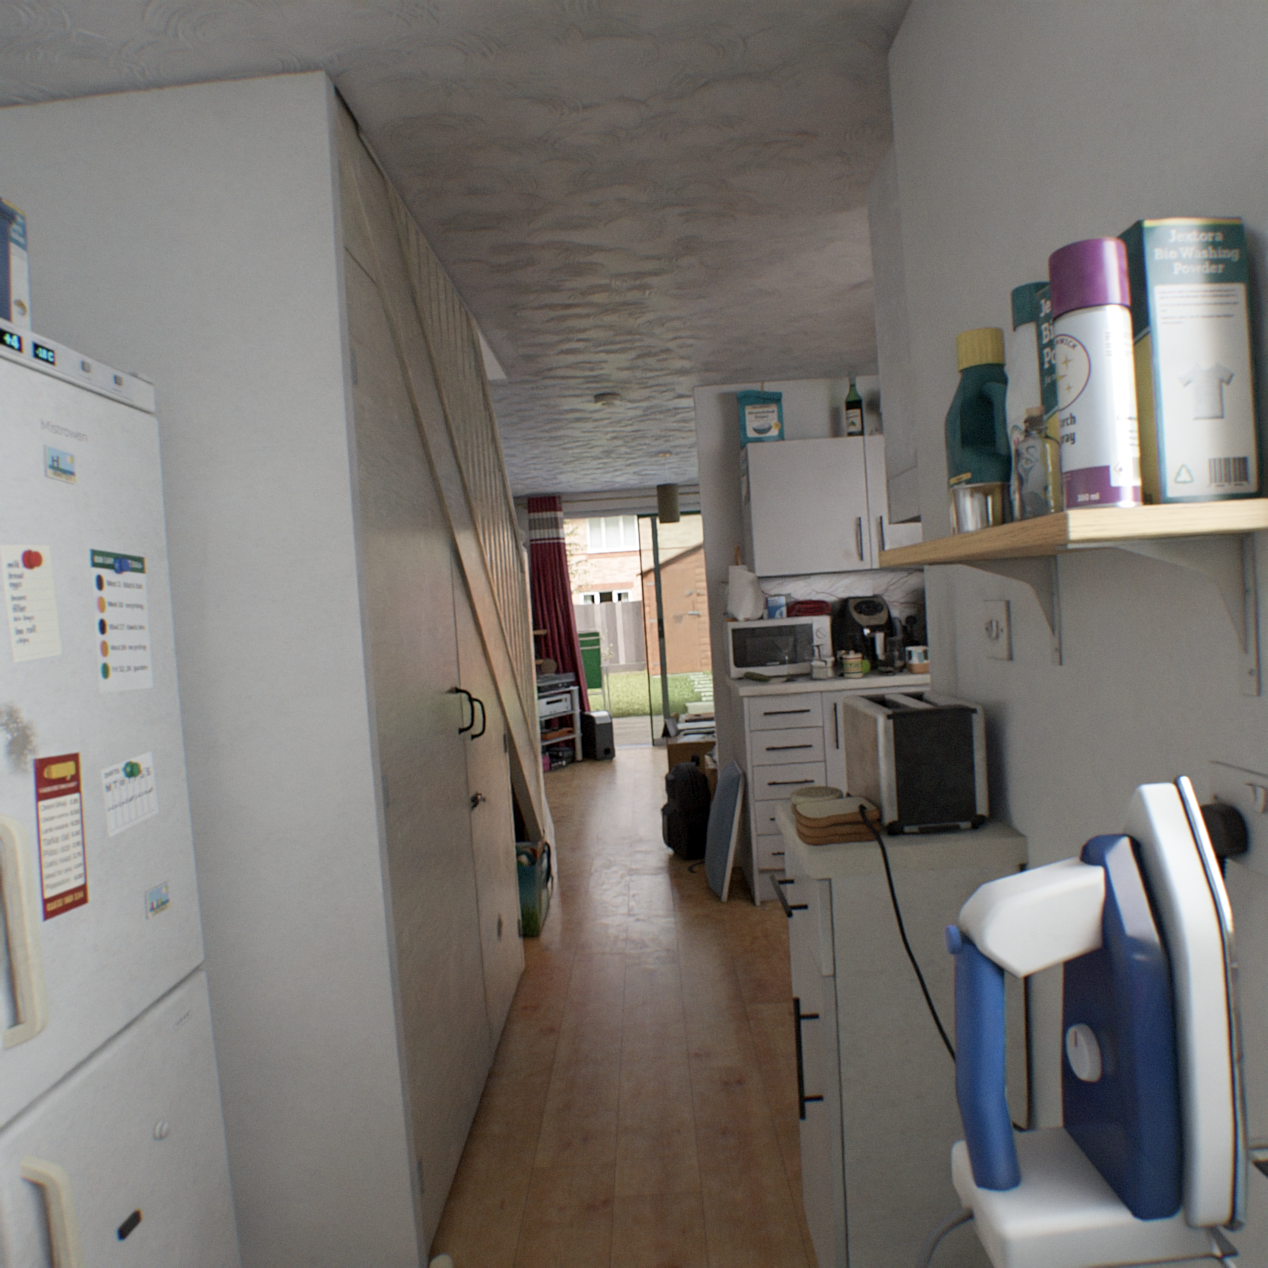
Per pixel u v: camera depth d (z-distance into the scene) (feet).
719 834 12.607
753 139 6.382
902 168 5.334
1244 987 2.624
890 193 5.695
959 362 3.756
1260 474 2.343
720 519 14.015
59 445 4.069
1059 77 3.345
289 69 5.142
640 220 7.652
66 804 3.954
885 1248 4.280
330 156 5.220
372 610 5.685
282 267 5.231
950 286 4.710
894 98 5.364
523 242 7.969
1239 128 2.376
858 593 14.038
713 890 13.092
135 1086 4.286
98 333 5.253
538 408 14.692
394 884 5.740
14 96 5.104
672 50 5.252
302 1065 5.408
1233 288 2.323
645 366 12.524
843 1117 4.257
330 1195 5.438
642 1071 8.098
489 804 9.223
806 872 4.243
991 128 4.013
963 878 4.209
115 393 4.581
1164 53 2.675
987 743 4.655
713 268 8.911
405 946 5.877
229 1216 5.068
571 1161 6.803
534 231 7.745
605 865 14.733
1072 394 2.282
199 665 5.322
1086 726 3.559
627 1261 5.677
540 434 16.904
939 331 4.935
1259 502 2.218
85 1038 3.941
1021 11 3.599
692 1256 5.684
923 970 4.227
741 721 12.652
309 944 5.379
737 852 14.168
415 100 5.587
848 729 5.004
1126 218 2.987
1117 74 2.948
